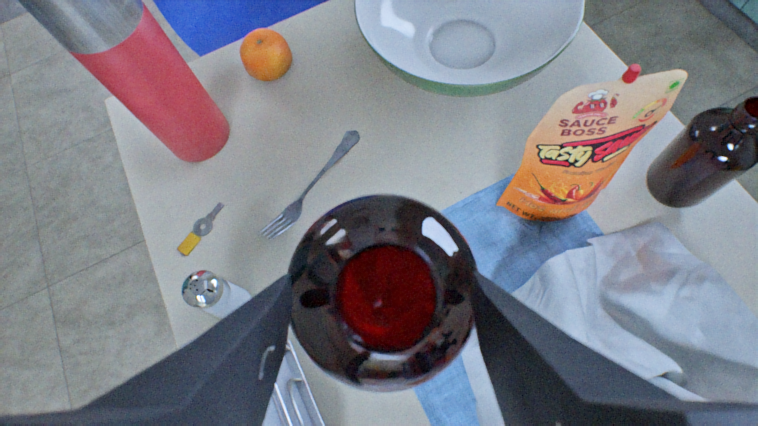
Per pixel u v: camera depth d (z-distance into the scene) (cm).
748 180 123.5
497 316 10.3
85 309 124.7
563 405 7.6
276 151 52.1
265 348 10.2
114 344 120.2
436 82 43.5
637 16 149.1
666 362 35.3
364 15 49.9
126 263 129.2
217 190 50.7
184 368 7.9
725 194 45.6
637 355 35.0
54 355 120.3
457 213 47.1
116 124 55.6
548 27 50.4
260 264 46.8
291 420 34.8
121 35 35.4
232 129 53.8
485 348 11.2
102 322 122.9
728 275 42.5
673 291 38.3
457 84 43.2
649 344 38.2
